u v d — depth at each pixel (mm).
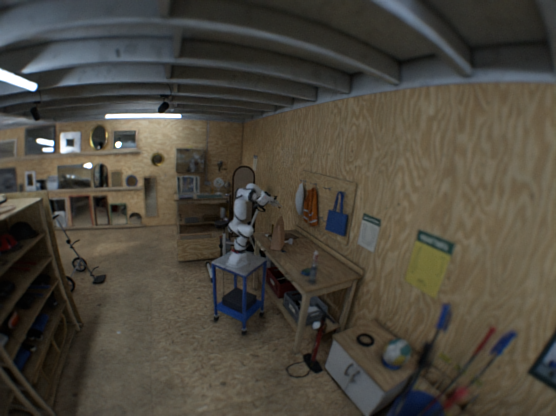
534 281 690
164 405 1236
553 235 615
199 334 2092
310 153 2717
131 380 1372
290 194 3227
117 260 3250
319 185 2560
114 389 1231
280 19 1020
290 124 3136
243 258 2170
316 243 2635
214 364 1745
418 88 1337
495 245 932
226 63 1503
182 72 1876
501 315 838
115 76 1626
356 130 1984
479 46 836
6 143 2893
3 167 2976
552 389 394
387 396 1158
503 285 861
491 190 957
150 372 1510
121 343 1733
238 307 2207
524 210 775
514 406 561
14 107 1833
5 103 1439
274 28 1024
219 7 884
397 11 630
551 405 349
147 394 1290
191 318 2311
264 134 4036
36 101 1668
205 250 3640
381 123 1706
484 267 987
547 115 592
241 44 1485
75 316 1728
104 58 1137
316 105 2533
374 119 1771
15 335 784
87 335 1679
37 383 880
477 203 1044
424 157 1378
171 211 5034
